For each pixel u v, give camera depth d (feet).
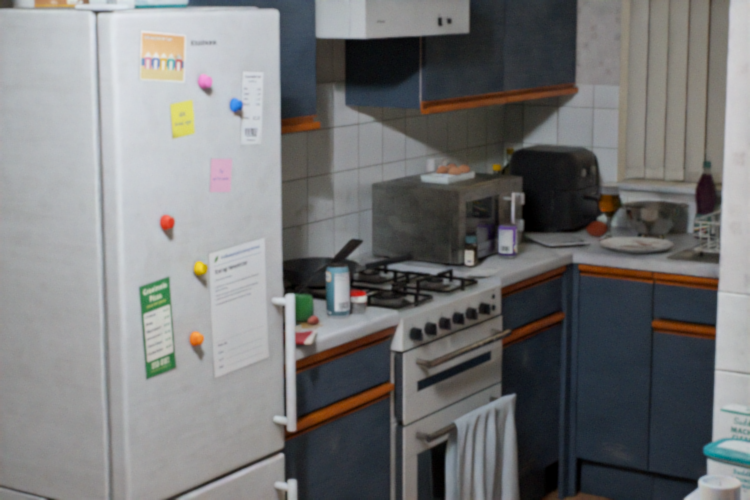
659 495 17.312
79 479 10.911
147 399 10.740
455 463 14.885
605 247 17.455
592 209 18.704
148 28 10.383
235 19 11.184
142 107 10.406
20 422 11.166
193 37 10.797
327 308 13.715
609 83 18.761
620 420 17.250
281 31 13.635
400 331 14.097
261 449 11.974
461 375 15.098
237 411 11.658
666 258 16.743
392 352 14.202
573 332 17.411
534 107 19.354
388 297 14.615
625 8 18.623
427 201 16.270
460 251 16.173
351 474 13.759
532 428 16.895
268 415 12.011
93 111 10.308
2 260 11.014
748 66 9.123
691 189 18.275
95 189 10.403
